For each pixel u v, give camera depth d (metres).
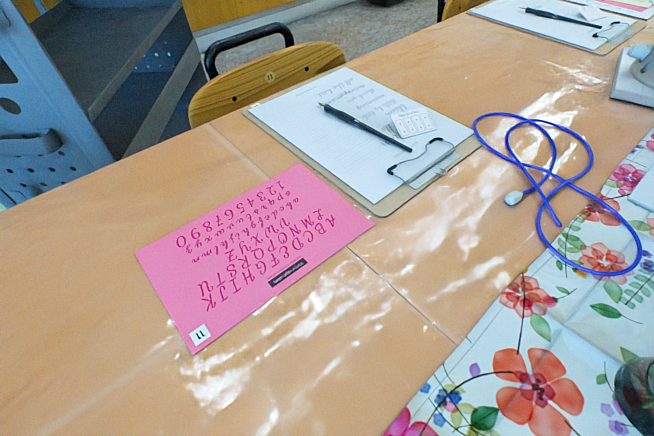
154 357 0.338
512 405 0.303
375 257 0.409
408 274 0.393
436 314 0.361
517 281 0.382
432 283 0.385
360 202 0.463
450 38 0.804
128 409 0.308
